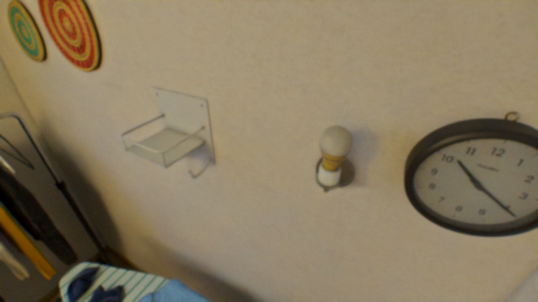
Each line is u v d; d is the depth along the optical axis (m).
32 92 1.180
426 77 0.376
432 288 0.580
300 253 0.767
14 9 0.855
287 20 0.435
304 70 0.466
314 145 0.541
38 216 1.071
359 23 0.384
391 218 0.538
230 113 0.614
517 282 0.468
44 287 1.661
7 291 1.443
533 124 0.341
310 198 0.627
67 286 0.968
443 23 0.335
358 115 0.459
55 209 1.599
